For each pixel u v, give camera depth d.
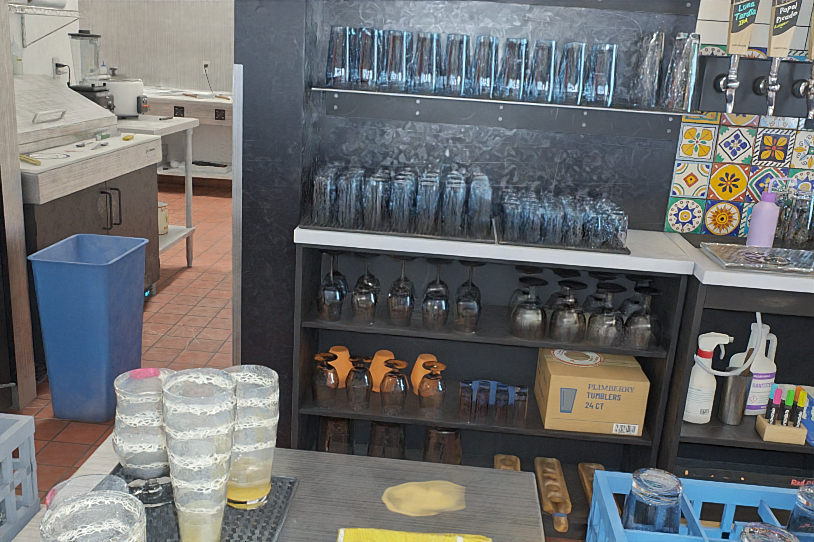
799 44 2.210
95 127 3.756
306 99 2.128
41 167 2.907
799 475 2.363
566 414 2.257
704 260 2.072
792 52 2.217
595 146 2.337
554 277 2.446
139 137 3.879
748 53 2.226
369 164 2.404
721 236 2.353
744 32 2.016
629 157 2.338
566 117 2.315
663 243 2.236
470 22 2.269
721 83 2.089
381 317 2.302
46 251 2.835
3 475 0.980
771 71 2.043
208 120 6.715
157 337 3.749
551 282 2.451
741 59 2.108
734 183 2.328
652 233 2.358
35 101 3.531
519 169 2.373
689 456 2.564
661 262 2.058
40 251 2.809
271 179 2.165
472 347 2.530
